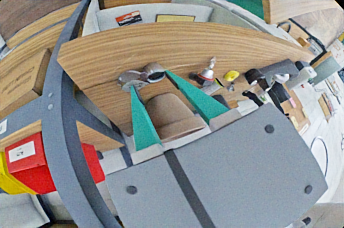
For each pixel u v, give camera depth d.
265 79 0.269
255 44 0.166
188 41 0.134
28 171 0.143
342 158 0.686
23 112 0.107
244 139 0.063
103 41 0.099
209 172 0.060
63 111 0.118
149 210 0.056
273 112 0.065
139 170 0.070
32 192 0.140
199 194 0.055
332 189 0.480
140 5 0.268
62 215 0.342
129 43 0.111
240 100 0.625
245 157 0.058
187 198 0.053
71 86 0.157
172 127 0.211
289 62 0.247
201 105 0.108
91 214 0.081
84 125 0.177
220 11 0.320
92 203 0.090
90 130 0.205
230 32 0.135
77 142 0.128
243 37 0.143
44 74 0.249
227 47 0.163
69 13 0.346
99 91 0.172
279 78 0.270
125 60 0.134
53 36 0.231
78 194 0.087
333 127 0.832
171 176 0.064
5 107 0.168
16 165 0.100
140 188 0.064
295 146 0.050
